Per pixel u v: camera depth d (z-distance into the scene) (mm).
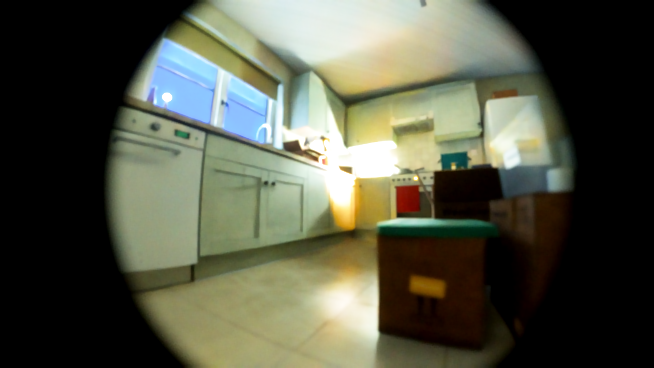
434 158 3135
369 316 771
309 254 1950
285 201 1731
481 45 2240
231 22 1910
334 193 2486
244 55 2104
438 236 600
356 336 636
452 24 1991
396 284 646
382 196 2847
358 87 3301
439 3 1747
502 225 722
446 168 2682
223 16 1816
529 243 504
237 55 2071
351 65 2770
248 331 645
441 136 2883
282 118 2610
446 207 1161
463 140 2969
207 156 1144
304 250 1993
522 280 530
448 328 557
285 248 1760
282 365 488
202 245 1088
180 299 830
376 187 2898
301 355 535
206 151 1139
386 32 2182
